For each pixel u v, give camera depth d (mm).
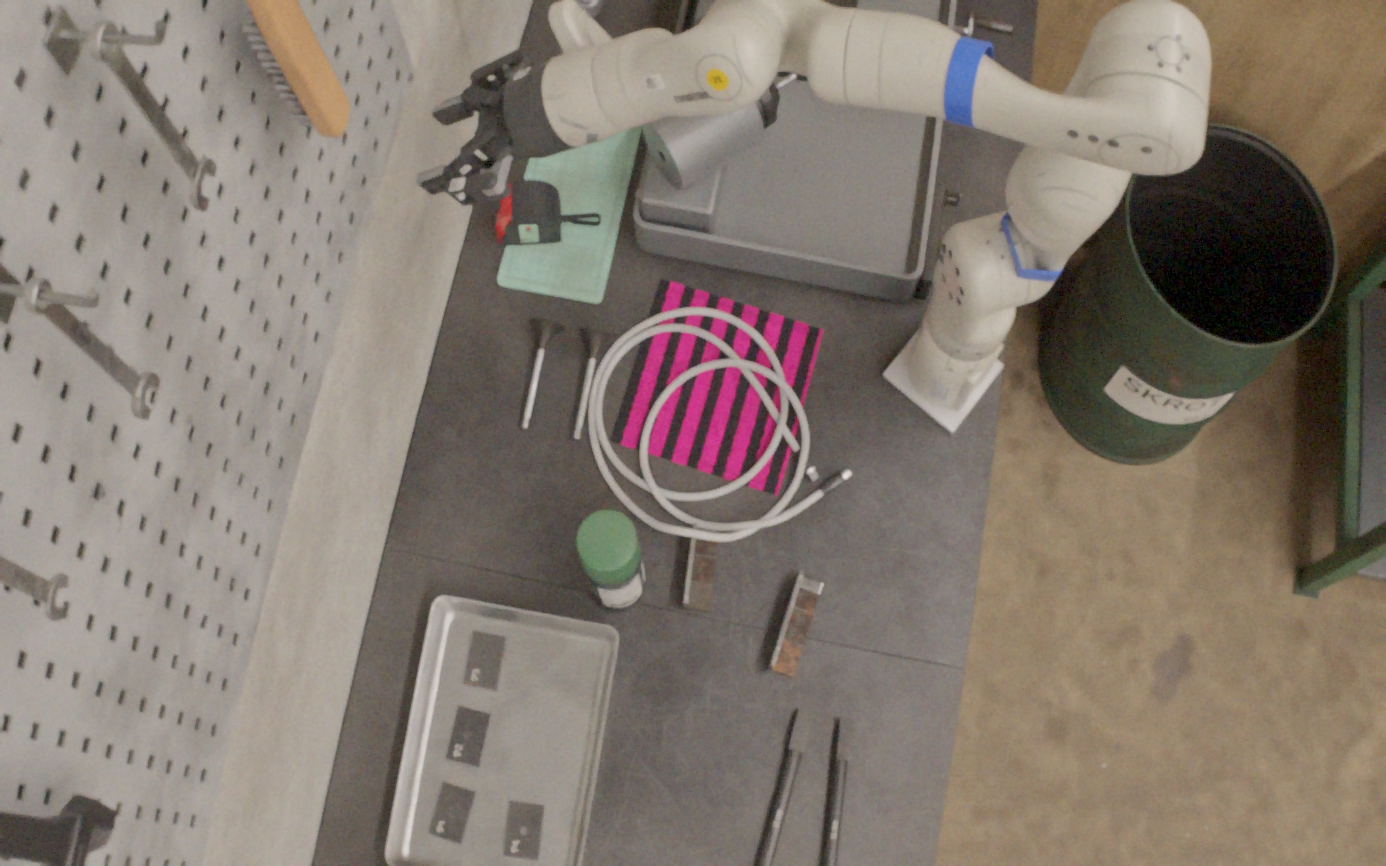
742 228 1589
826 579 1508
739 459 1550
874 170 1611
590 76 1021
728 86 950
